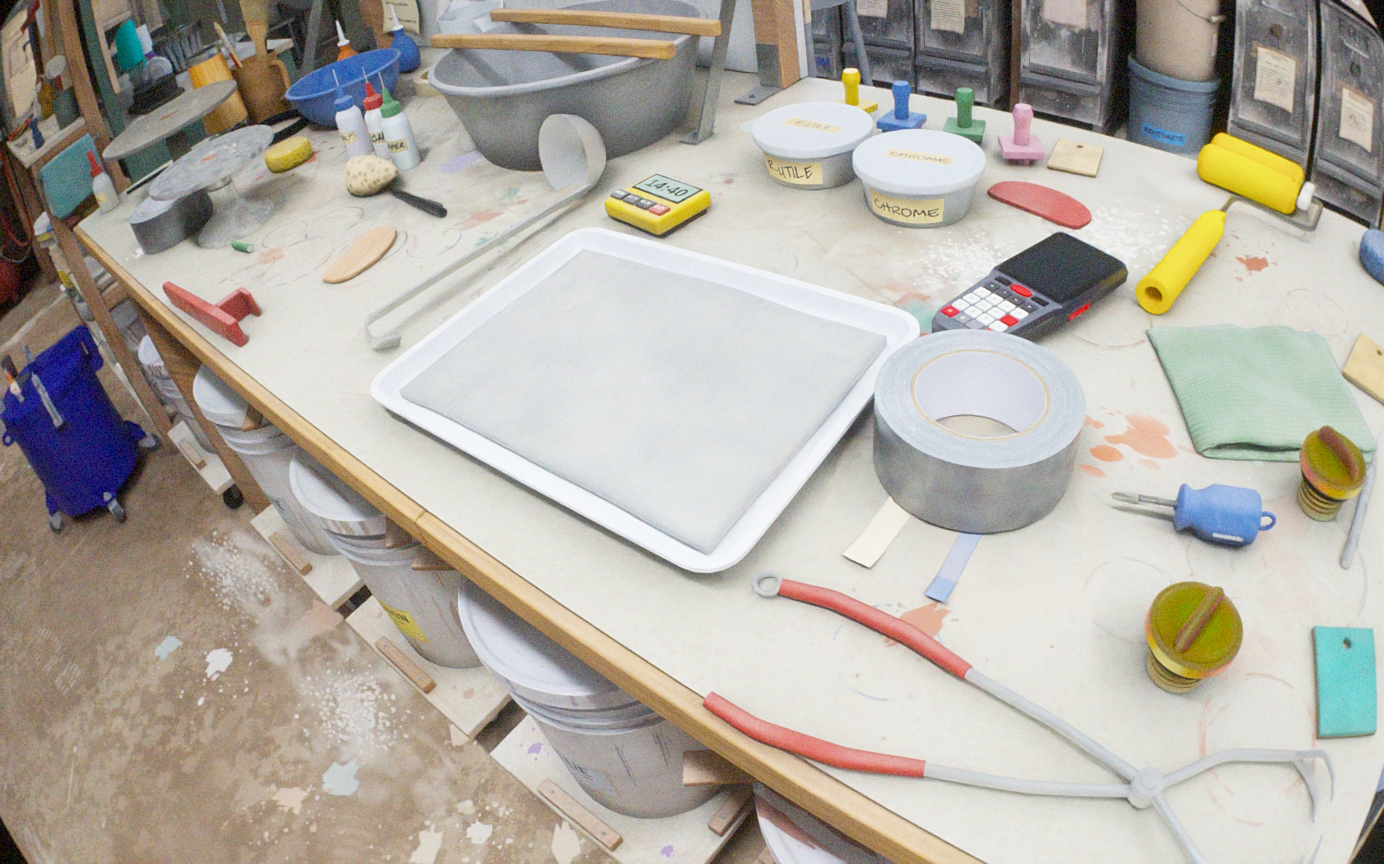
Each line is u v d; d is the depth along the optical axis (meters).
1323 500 0.399
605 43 0.824
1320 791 0.288
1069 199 0.704
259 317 0.770
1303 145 1.834
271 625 1.480
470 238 0.812
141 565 1.649
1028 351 0.486
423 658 1.273
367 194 0.939
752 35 1.016
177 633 1.487
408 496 0.547
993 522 0.444
